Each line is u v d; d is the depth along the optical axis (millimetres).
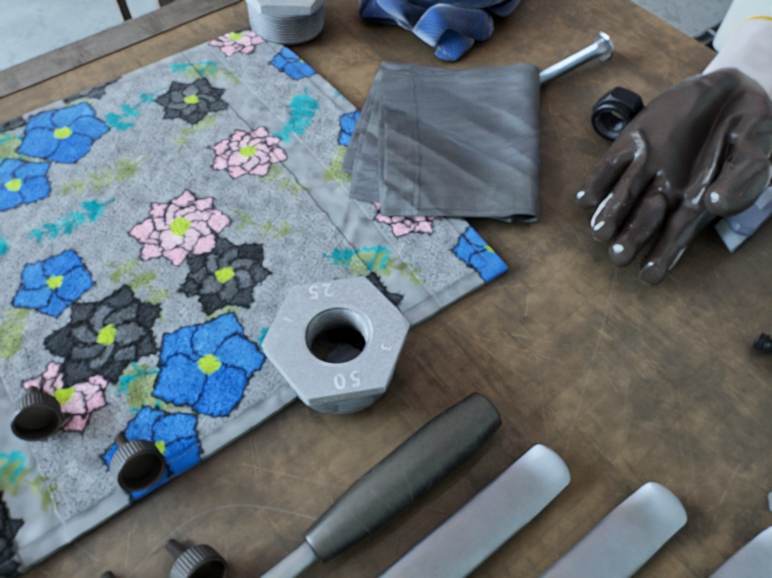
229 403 330
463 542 287
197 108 453
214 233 391
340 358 344
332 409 319
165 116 449
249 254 382
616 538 289
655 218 372
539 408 332
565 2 528
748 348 351
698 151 402
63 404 330
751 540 291
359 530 281
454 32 480
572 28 509
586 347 351
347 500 286
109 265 378
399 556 293
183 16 518
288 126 442
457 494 308
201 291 368
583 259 384
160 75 473
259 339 350
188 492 309
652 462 316
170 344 349
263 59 483
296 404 334
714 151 384
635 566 284
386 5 481
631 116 417
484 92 452
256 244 386
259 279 372
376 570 289
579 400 334
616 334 356
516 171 408
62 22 1920
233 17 519
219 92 462
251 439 323
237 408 328
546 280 376
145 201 405
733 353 349
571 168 425
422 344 353
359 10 509
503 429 326
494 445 321
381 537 297
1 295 367
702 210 379
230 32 508
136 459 301
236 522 301
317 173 418
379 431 325
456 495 308
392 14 489
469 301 368
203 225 395
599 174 389
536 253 387
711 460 317
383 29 509
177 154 428
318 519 285
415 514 303
